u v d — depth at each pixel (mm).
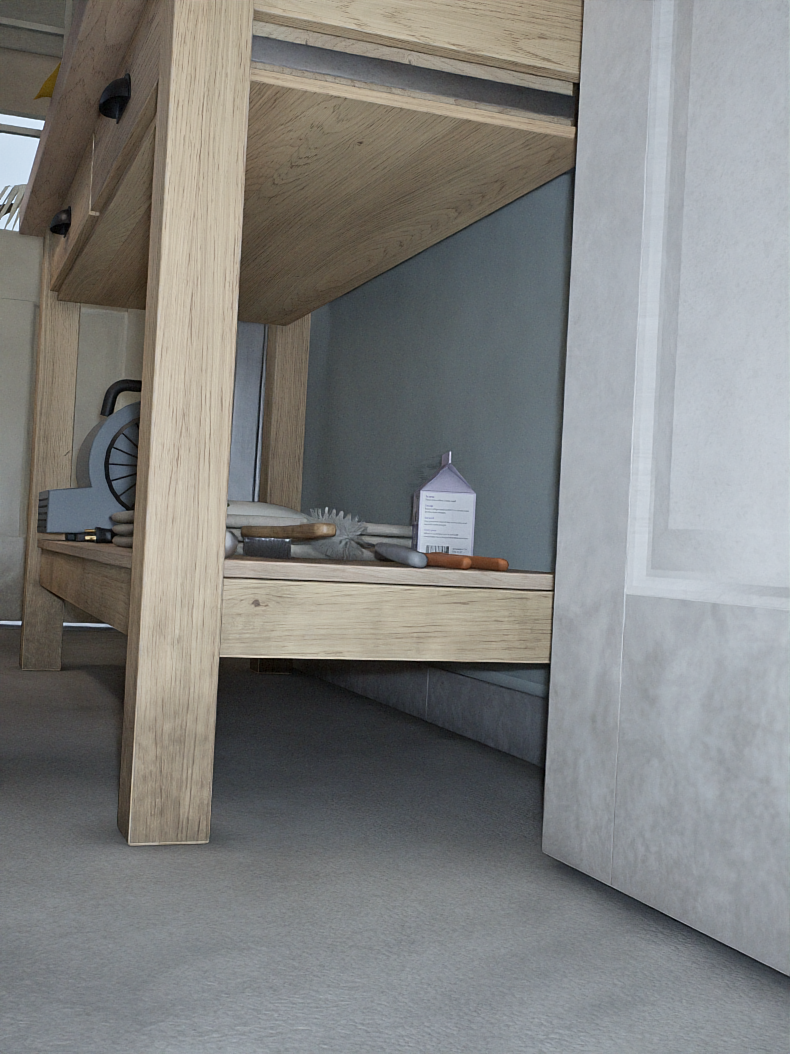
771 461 840
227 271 1103
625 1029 718
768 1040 712
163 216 1084
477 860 1091
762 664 833
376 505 2254
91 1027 680
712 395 904
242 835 1138
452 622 1202
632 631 978
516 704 1653
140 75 1345
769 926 813
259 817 1215
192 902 922
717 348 902
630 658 979
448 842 1152
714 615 884
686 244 944
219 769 1455
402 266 2194
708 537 902
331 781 1417
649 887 939
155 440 1082
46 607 2367
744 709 848
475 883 1015
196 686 1095
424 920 907
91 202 1743
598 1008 749
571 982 792
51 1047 651
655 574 971
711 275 913
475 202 1555
